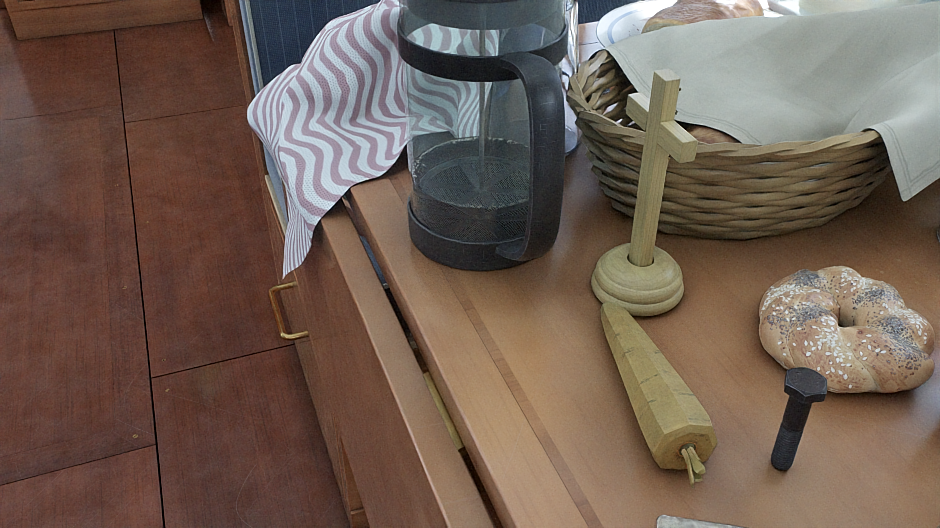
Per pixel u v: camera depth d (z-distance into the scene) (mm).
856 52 616
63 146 2152
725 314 500
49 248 1799
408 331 1047
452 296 515
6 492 1293
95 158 2104
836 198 545
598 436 425
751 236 555
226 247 1800
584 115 526
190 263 1755
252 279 1711
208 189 1987
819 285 483
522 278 529
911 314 457
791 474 406
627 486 400
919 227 572
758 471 407
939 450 418
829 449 418
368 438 627
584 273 533
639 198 481
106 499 1281
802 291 470
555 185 446
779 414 437
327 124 675
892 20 600
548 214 456
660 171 462
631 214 565
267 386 1468
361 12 775
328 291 671
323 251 647
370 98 700
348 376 664
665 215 549
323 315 745
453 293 517
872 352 436
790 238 562
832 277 485
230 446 1361
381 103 707
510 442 422
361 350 564
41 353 1539
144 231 1849
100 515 1258
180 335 1576
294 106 691
